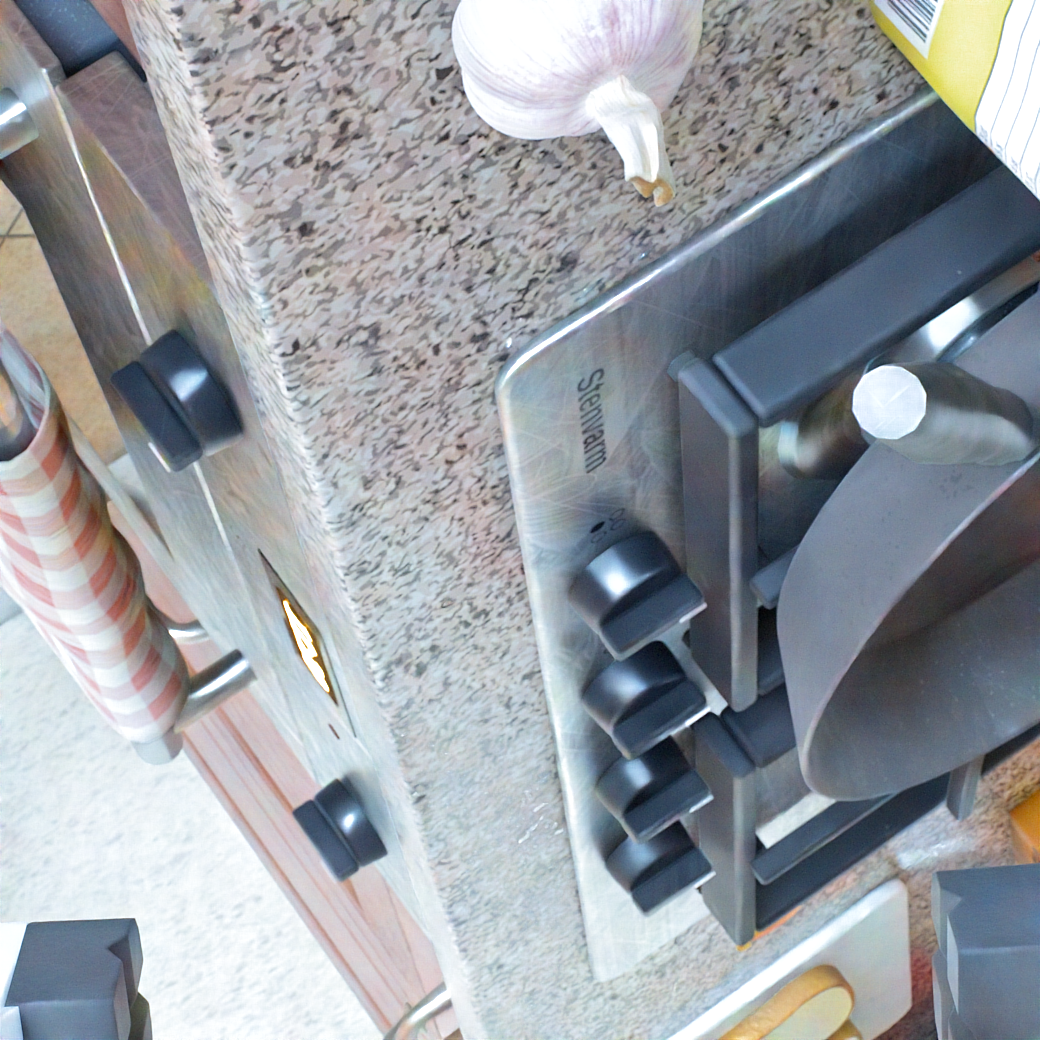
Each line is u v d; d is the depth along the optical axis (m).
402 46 0.655
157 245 0.844
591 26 0.626
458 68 0.675
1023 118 0.716
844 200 0.838
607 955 1.295
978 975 0.260
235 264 0.698
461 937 1.173
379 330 0.749
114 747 2.556
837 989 1.541
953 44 0.726
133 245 0.885
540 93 0.635
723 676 1.014
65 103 0.840
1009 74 0.712
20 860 2.521
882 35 0.788
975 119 0.734
